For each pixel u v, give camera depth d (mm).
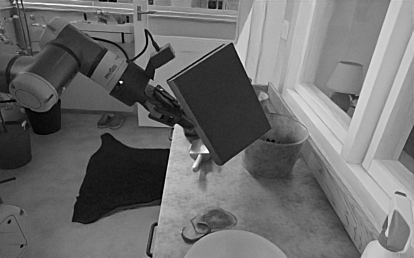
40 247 1469
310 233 647
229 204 715
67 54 436
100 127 2650
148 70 507
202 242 527
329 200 748
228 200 728
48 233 1553
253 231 641
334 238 638
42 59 411
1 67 406
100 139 2495
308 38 1285
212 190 759
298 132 880
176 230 628
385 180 725
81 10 2445
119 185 1948
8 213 342
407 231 371
